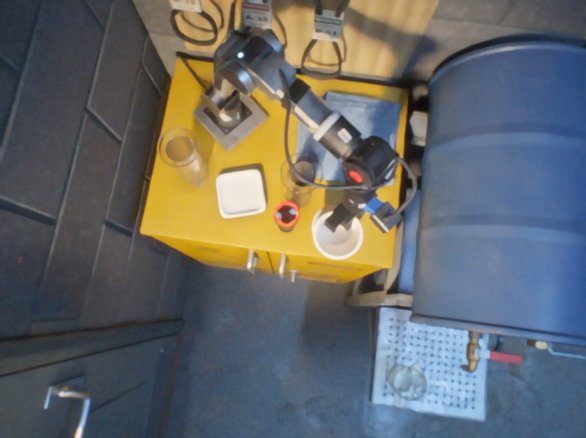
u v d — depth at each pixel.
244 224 1.103
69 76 0.813
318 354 1.953
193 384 1.918
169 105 1.165
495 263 0.849
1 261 0.695
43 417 0.894
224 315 1.980
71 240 0.902
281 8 0.961
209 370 1.931
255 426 1.888
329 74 1.100
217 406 1.902
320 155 1.122
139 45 1.106
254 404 1.906
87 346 1.011
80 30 0.830
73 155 0.873
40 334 0.837
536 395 1.934
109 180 1.039
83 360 1.037
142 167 1.237
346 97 1.163
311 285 2.014
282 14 0.980
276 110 1.167
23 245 0.746
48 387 0.896
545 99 0.896
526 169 0.871
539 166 0.868
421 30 0.969
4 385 0.750
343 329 1.976
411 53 1.055
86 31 0.851
